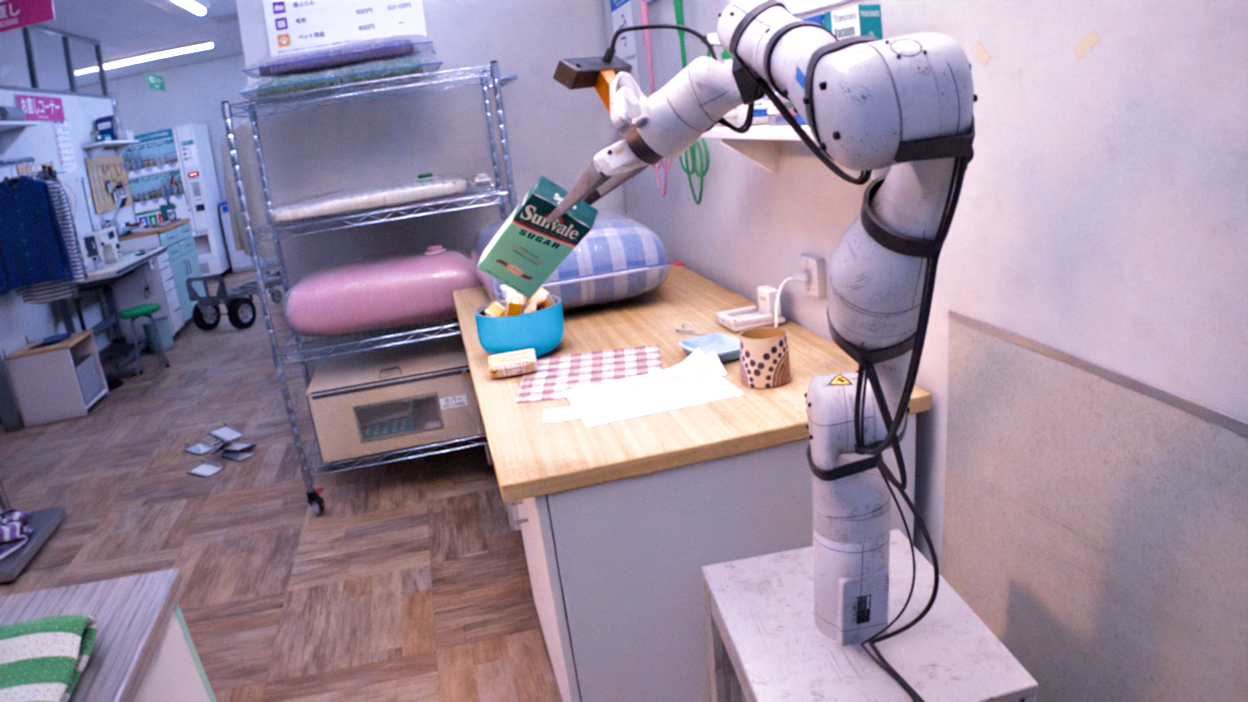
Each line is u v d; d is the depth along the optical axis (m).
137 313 5.037
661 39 2.470
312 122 2.944
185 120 9.106
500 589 2.272
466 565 2.418
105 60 7.345
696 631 1.400
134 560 2.612
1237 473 0.776
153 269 5.794
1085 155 0.931
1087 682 1.065
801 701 0.860
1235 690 0.794
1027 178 1.047
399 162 3.066
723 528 1.354
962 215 1.209
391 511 2.821
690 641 1.403
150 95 8.915
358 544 2.608
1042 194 1.024
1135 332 0.905
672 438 1.311
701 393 1.492
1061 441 1.069
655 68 2.587
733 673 1.172
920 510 1.485
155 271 5.802
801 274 1.725
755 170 1.965
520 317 1.756
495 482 2.967
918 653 0.907
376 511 2.832
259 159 2.844
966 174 1.178
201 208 8.785
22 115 4.372
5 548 2.594
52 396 4.293
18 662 0.513
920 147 0.544
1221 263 0.761
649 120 0.903
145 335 5.904
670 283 2.423
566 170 3.234
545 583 1.410
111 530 2.858
